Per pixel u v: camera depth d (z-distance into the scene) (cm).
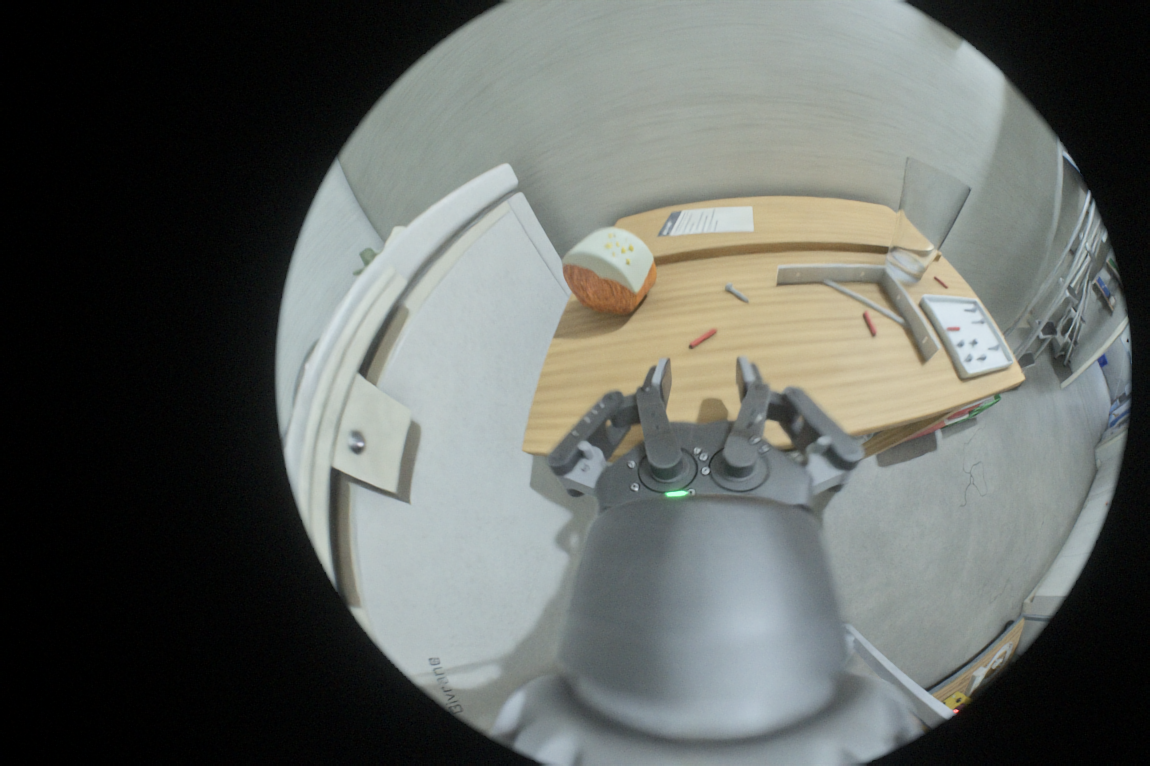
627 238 20.8
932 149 19.7
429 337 15.4
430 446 14.2
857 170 31.4
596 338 25.8
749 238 29.3
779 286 26.0
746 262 29.1
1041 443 36.7
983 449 53.8
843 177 33.6
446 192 22.6
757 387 12.9
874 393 18.0
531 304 34.8
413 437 12.1
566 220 40.8
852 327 21.8
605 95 19.1
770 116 24.6
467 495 17.6
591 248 19.2
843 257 28.0
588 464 9.2
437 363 16.6
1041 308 54.0
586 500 43.6
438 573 8.3
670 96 21.3
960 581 29.9
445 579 8.8
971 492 47.7
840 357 20.3
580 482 8.3
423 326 14.4
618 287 22.7
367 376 6.9
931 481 56.6
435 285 15.4
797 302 24.4
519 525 24.4
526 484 28.7
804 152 30.4
